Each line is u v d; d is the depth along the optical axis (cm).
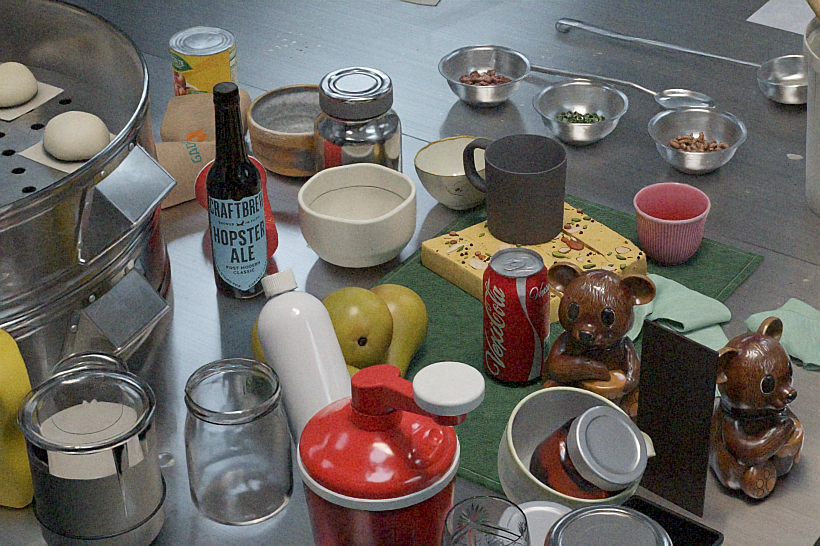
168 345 181.3
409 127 217.1
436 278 189.4
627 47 233.3
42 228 161.9
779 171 206.7
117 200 166.1
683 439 155.7
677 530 151.6
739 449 158.0
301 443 146.3
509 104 221.3
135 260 175.0
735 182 204.9
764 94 222.0
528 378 173.0
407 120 218.5
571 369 166.1
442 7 244.2
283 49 234.9
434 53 233.0
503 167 192.3
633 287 165.6
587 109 216.8
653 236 187.7
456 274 187.4
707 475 163.0
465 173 193.1
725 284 187.3
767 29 236.7
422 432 144.2
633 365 167.4
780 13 240.4
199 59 211.7
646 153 210.8
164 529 158.5
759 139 212.9
